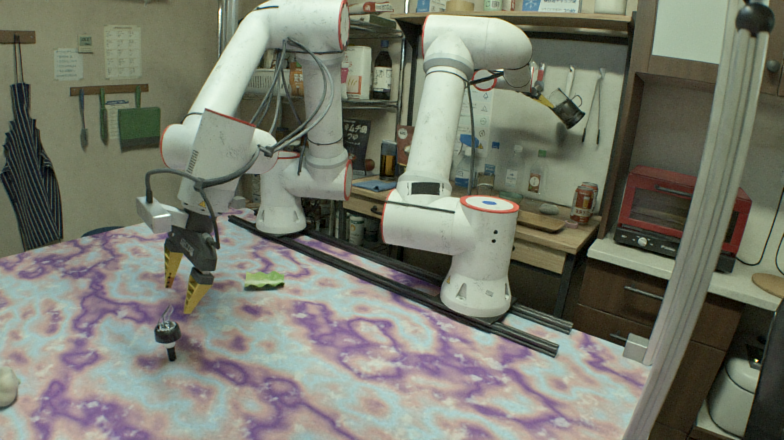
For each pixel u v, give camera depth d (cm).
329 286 94.2
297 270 100.6
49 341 63.0
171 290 85.6
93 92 190.3
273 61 191.8
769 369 48.1
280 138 237.4
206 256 56.3
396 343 75.2
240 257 105.0
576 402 62.2
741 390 97.5
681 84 112.7
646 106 131.9
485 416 58.8
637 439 34.9
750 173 116.1
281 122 243.1
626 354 74.0
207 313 78.7
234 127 55.4
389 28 171.4
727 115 25.6
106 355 62.5
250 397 58.6
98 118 197.5
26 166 167.0
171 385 58.5
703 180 59.9
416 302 90.3
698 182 60.5
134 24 197.7
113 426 49.0
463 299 82.5
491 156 170.8
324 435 53.3
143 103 215.9
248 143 58.7
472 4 149.0
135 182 224.5
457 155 180.1
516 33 84.7
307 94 97.2
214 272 95.7
